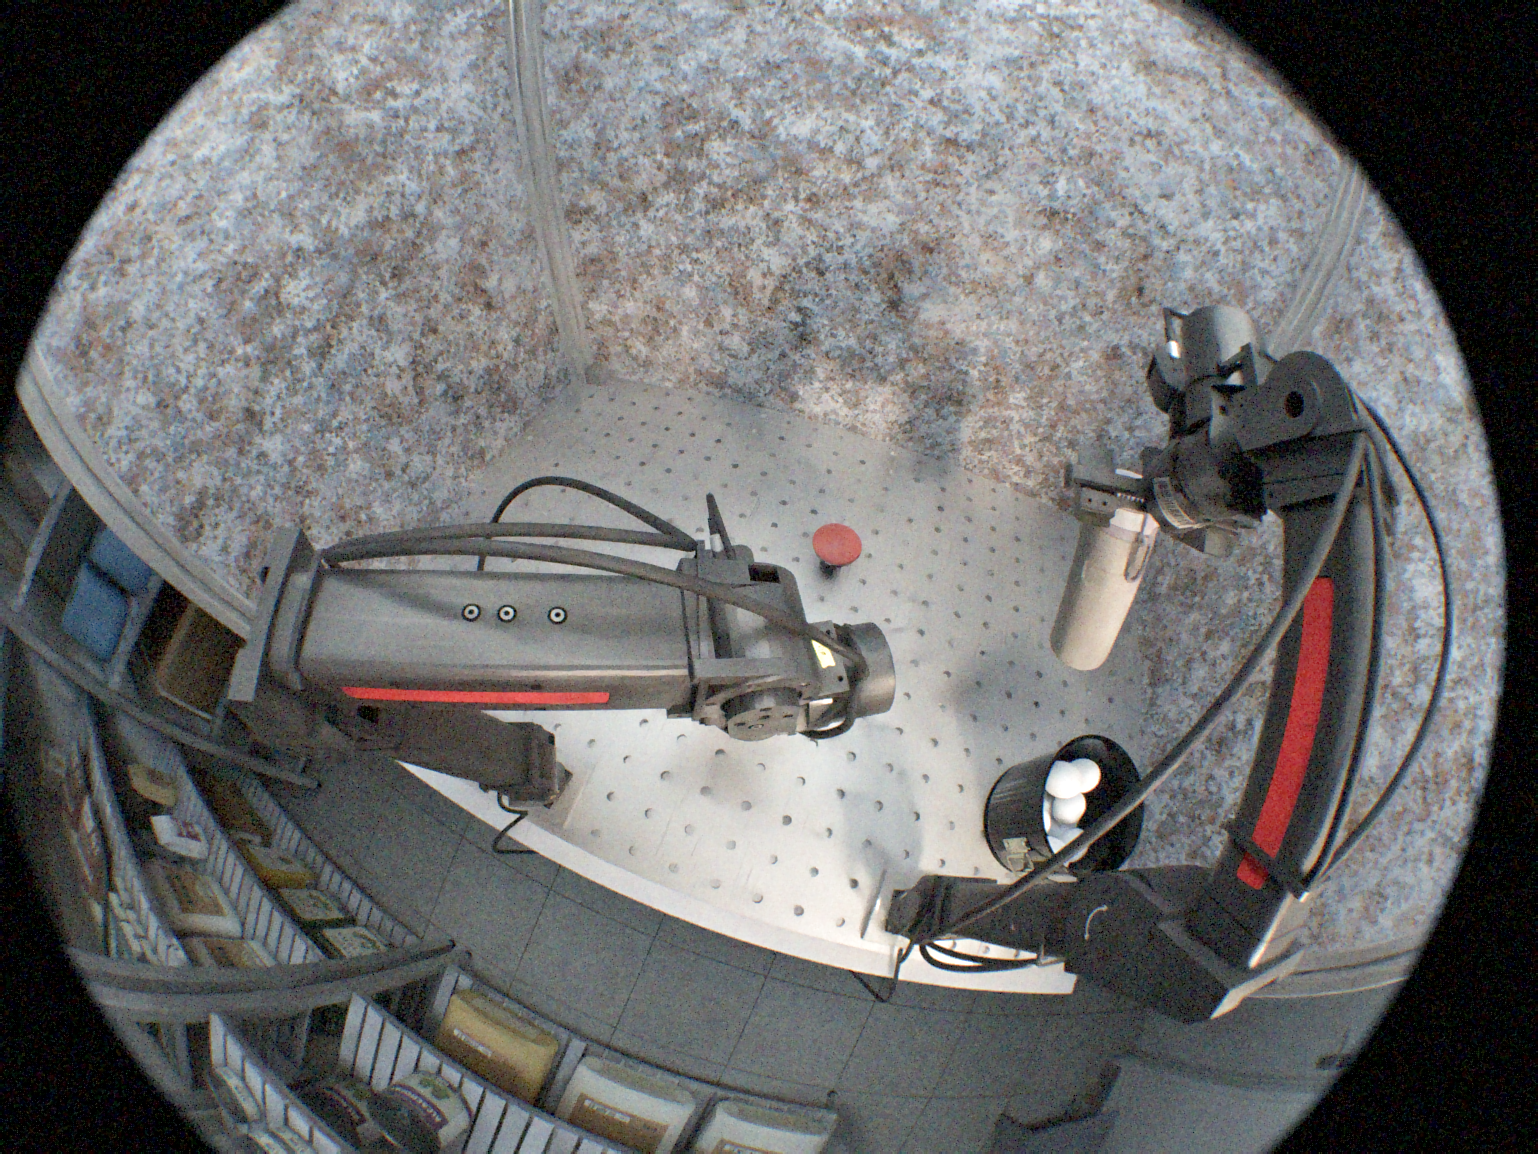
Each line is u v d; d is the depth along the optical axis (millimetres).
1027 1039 858
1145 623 632
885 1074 853
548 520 716
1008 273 467
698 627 195
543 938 1046
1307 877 51
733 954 1062
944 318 573
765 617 193
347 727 184
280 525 387
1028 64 186
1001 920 246
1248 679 84
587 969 1013
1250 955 60
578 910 1100
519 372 736
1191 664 484
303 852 911
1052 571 702
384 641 147
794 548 700
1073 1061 771
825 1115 687
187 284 125
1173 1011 73
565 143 450
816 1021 959
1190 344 149
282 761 1082
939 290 537
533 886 1121
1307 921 120
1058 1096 697
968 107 281
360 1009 462
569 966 1012
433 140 298
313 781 1126
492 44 225
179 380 175
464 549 146
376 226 321
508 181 462
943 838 504
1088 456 273
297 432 368
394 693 160
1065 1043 820
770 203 502
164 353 140
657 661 186
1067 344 511
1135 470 617
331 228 263
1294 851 64
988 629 645
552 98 370
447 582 169
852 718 261
